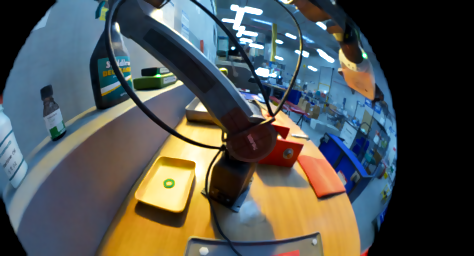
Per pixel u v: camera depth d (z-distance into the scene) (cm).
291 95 473.1
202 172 26.3
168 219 17.4
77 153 9.8
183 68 12.2
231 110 12.2
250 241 12.9
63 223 6.2
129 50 30.4
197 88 13.2
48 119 7.9
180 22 59.0
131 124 19.9
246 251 12.1
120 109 18.3
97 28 14.4
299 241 11.1
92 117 16.2
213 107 13.1
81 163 10.4
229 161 16.6
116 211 16.7
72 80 15.4
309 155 31.3
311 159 27.8
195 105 60.8
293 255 8.9
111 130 15.3
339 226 9.7
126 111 17.9
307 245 9.9
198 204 20.0
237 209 18.6
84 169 10.9
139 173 24.3
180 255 12.7
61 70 11.3
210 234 15.5
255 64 102.8
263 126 11.8
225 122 13.1
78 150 9.9
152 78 31.7
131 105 19.9
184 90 47.2
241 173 15.1
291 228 14.3
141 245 13.2
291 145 23.9
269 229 15.2
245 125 12.7
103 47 13.2
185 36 75.2
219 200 20.0
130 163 20.9
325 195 17.5
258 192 21.7
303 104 343.9
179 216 18.0
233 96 11.8
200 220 17.5
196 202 20.3
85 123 14.2
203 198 21.0
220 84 12.2
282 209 17.9
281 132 31.6
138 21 9.0
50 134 8.9
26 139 6.3
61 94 13.7
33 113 7.4
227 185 17.0
